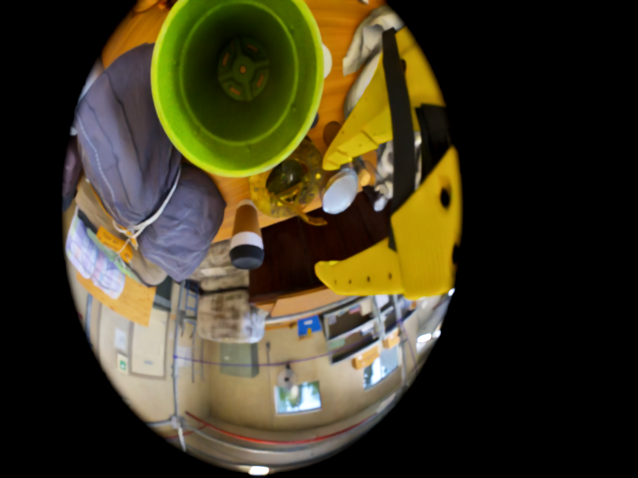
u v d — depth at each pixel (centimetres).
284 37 7.0
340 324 238.3
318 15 8.9
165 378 141.8
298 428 130.2
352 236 47.9
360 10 6.4
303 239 58.4
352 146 5.9
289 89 9.6
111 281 22.4
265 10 5.3
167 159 14.4
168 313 223.1
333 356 206.9
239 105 15.4
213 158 10.4
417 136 10.4
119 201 8.9
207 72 11.1
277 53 9.8
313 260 50.1
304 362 224.6
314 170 18.9
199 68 9.4
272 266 55.3
